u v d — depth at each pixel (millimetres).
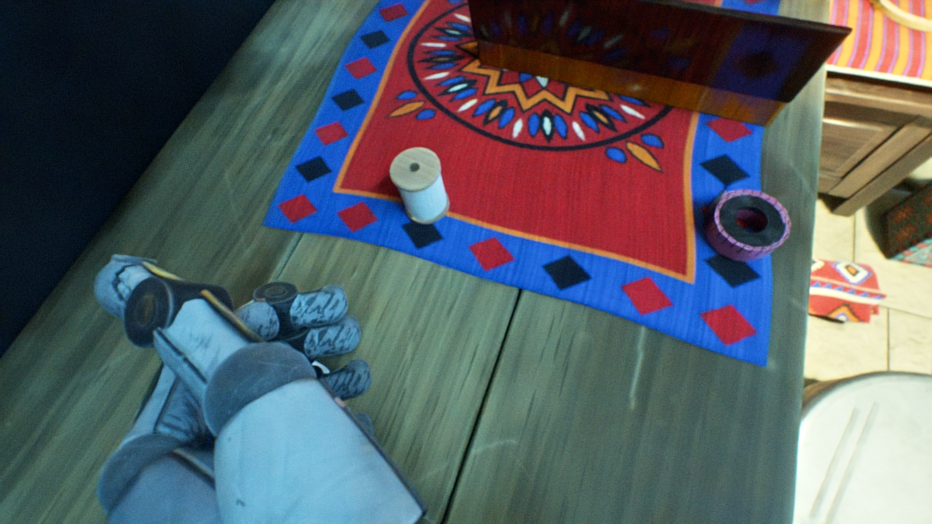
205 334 96
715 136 307
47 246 313
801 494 708
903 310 1056
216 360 91
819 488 708
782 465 221
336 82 374
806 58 247
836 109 921
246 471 73
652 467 228
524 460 236
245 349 90
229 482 73
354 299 288
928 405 739
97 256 327
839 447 727
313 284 296
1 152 275
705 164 298
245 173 345
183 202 340
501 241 292
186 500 75
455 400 253
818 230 1161
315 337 158
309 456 74
